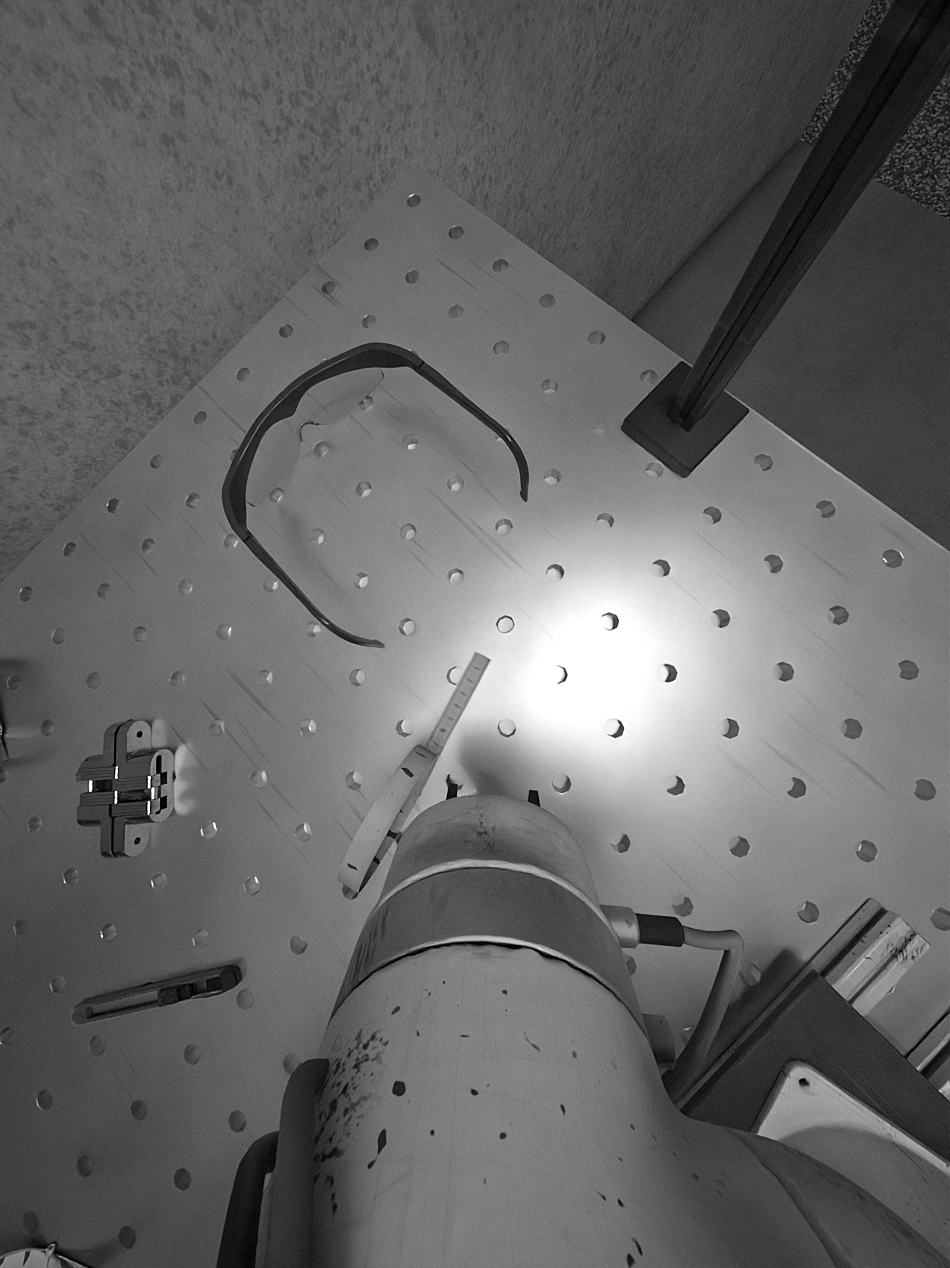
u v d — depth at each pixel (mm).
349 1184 53
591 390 297
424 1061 65
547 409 299
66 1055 281
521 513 292
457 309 323
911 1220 166
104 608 321
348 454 313
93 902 292
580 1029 72
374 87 345
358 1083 65
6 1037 290
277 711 294
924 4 105
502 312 314
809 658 258
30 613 328
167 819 293
